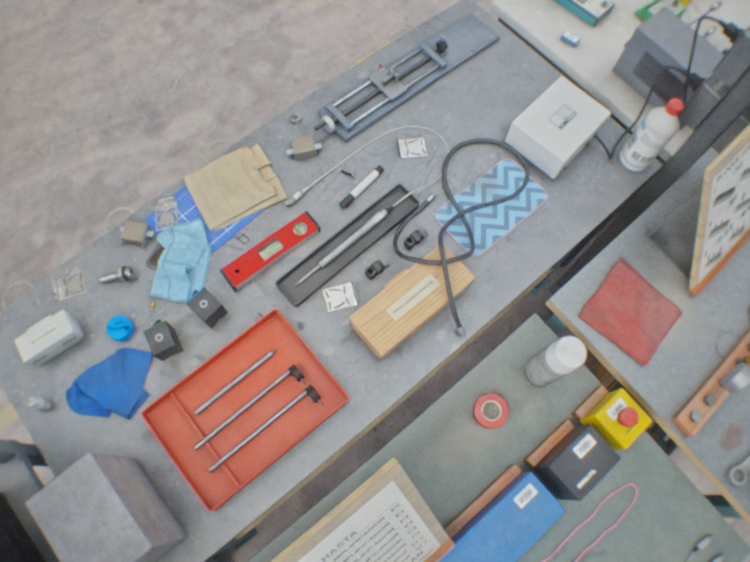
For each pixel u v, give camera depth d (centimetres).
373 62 136.8
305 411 107.6
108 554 81.0
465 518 104.6
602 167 128.0
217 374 109.6
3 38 248.1
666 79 126.1
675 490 109.4
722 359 112.9
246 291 115.9
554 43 142.0
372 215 122.0
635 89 136.1
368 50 246.1
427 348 112.7
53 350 107.7
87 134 228.9
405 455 111.3
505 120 131.8
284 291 115.7
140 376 109.2
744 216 115.7
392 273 117.9
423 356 112.1
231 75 240.1
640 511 108.0
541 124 121.9
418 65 133.5
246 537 176.6
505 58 138.4
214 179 123.2
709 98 105.6
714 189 98.0
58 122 231.0
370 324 107.7
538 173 127.0
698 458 106.0
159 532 88.4
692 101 109.5
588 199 125.0
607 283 117.3
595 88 137.5
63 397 107.5
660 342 113.8
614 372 113.3
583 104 124.1
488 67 137.2
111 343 111.5
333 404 108.1
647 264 119.9
